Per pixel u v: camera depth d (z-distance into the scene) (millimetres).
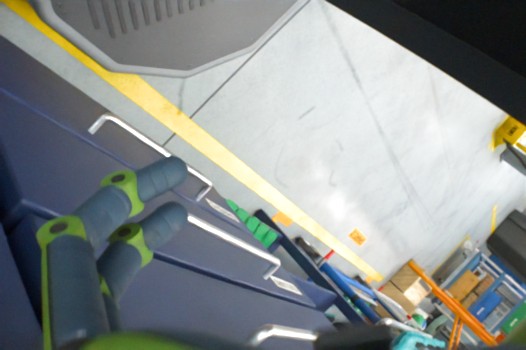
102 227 162
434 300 4832
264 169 1753
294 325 768
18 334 271
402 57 1859
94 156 659
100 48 762
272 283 901
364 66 1735
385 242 3202
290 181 1920
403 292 3859
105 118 743
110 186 176
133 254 177
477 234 5281
